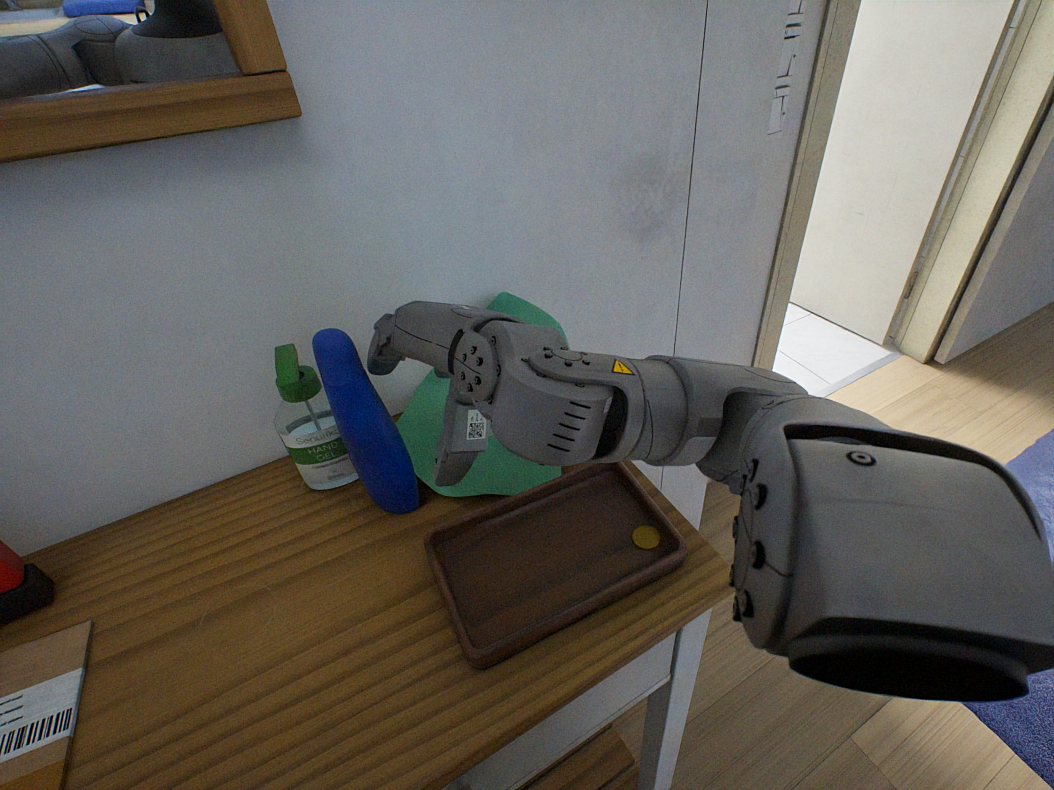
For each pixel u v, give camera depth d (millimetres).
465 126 509
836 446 181
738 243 797
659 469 1015
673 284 770
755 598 169
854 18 967
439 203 534
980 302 1868
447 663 422
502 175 553
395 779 367
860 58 1736
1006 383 1928
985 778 1063
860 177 1888
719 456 346
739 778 1067
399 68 456
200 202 433
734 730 1129
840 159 1915
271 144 437
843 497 158
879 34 1669
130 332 454
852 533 148
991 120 1584
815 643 149
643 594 463
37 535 500
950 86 1587
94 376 457
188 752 380
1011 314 2101
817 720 1141
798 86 996
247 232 461
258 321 503
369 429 455
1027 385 1919
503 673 416
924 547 143
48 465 475
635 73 570
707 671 1217
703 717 1148
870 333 2102
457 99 493
